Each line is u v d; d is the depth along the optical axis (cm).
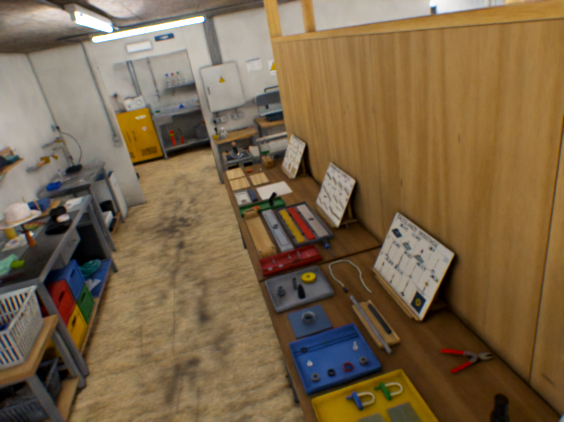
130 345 303.6
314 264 206.4
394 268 175.3
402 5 570.0
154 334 310.4
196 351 284.5
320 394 133.3
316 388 133.2
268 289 188.8
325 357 147.1
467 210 132.1
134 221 535.4
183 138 862.9
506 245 117.8
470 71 113.5
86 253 411.1
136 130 784.6
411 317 158.0
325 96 242.4
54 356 275.8
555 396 113.7
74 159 546.7
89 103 524.4
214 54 535.0
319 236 229.4
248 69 554.5
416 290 159.0
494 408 101.2
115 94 791.6
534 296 111.8
